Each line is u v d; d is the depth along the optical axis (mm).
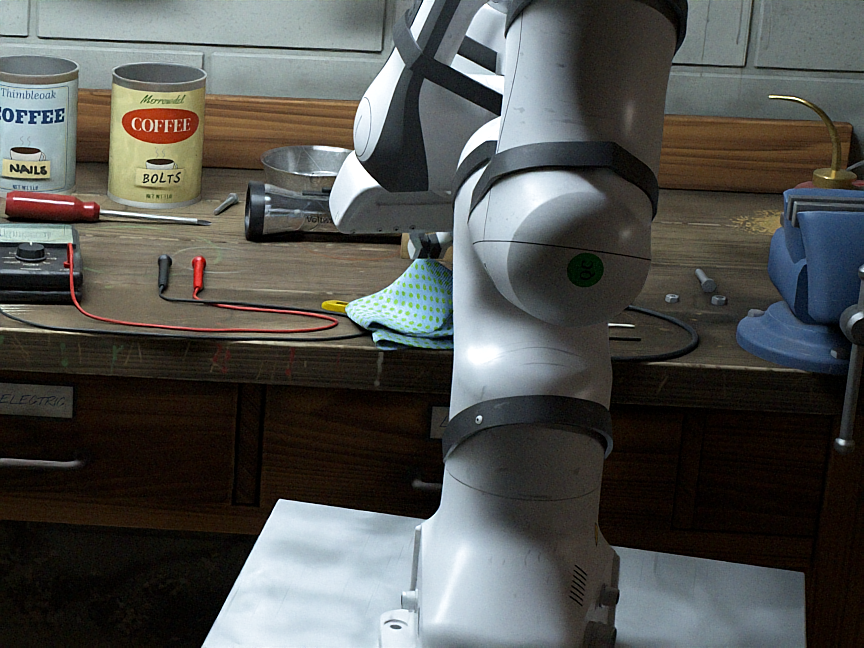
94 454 2246
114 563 2925
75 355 2183
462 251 1681
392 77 1870
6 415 2240
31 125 2568
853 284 2068
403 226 2102
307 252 2430
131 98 2546
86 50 2732
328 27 2697
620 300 1533
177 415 2226
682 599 1823
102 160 2745
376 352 2154
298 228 2455
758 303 2302
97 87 2744
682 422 2182
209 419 2224
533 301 1537
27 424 2243
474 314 1672
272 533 1925
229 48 2719
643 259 1527
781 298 2319
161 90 2532
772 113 2678
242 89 2729
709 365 2129
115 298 2272
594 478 1661
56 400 2232
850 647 2245
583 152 1531
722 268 2410
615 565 1700
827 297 2074
